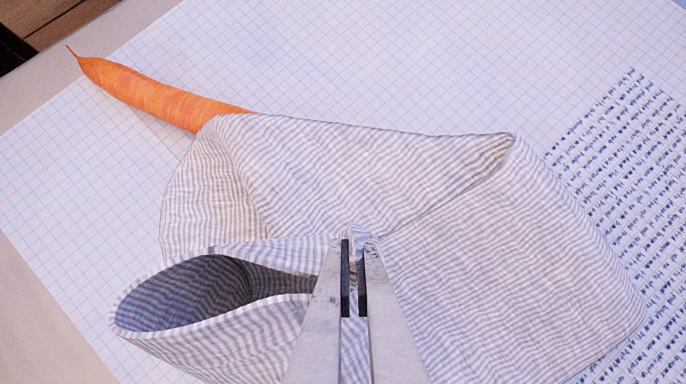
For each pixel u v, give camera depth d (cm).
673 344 22.3
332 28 27.2
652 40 26.7
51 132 25.7
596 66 26.3
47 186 24.9
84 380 22.3
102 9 135.6
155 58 26.8
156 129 25.7
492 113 25.6
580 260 20.3
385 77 26.3
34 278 23.6
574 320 21.0
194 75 26.5
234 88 26.3
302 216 21.4
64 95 26.3
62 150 25.4
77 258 23.8
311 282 19.7
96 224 24.3
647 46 26.6
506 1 27.5
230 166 24.4
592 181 24.5
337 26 27.2
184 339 14.3
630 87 25.9
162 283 16.0
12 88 26.5
